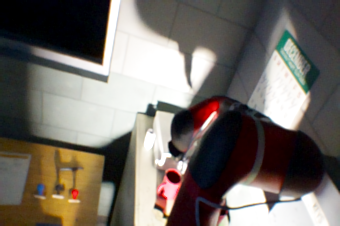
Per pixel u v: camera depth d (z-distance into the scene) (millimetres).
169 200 1251
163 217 1148
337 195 693
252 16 1352
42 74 1388
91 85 1459
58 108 1516
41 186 1314
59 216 1324
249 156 415
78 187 1464
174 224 475
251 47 1395
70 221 1327
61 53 1422
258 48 1327
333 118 839
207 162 426
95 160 1622
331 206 706
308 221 771
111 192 1984
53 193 1372
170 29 1337
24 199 1315
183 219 458
